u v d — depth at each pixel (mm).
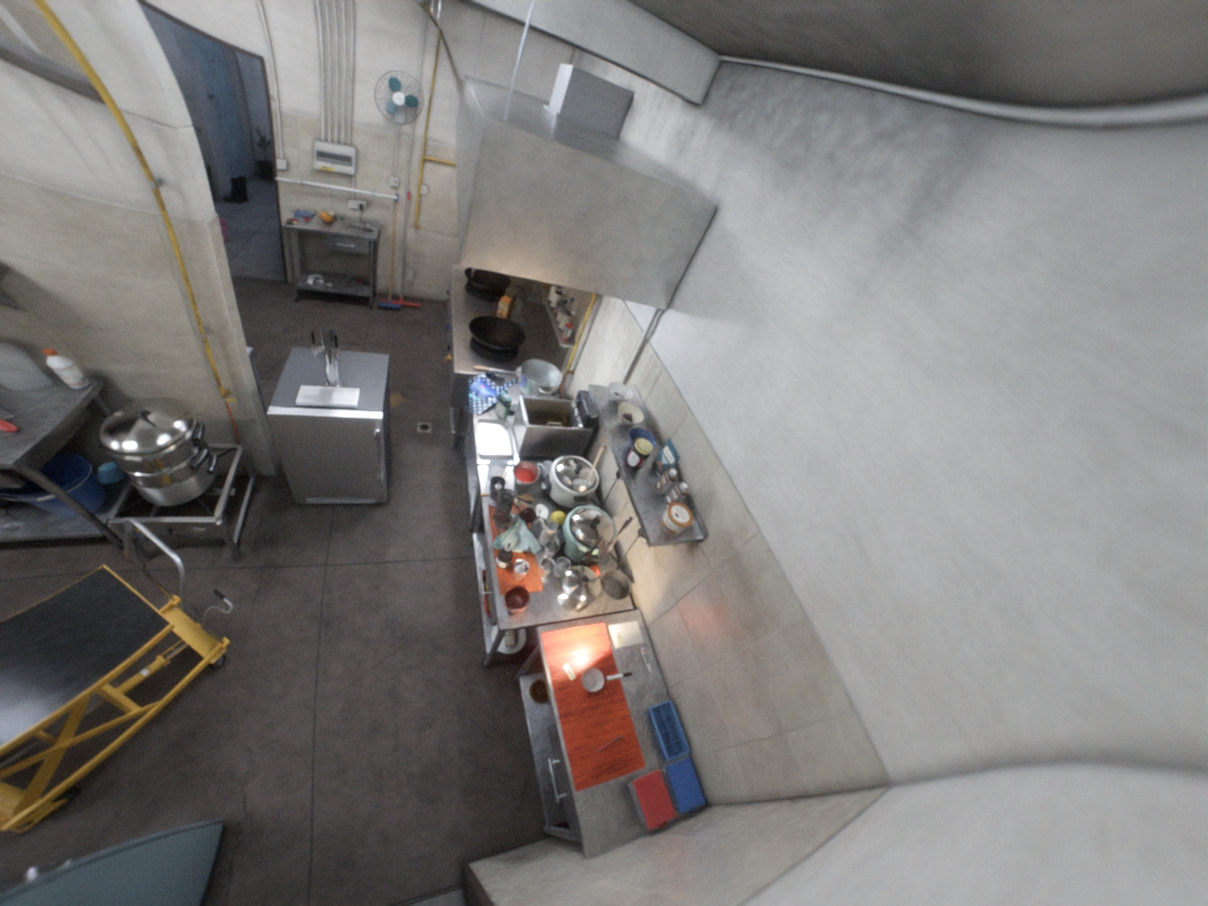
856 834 688
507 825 1790
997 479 714
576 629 1795
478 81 2617
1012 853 444
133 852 941
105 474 1833
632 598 2066
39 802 1192
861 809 788
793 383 1208
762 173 1290
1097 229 553
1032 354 649
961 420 781
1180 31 436
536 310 3634
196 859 1170
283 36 2470
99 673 1135
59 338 1456
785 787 1140
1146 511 510
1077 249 575
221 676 1708
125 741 1407
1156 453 503
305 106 2838
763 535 1308
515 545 1989
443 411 3547
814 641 1103
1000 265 689
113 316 1465
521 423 2324
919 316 858
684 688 1647
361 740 1804
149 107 1076
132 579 1779
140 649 1222
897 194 877
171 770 1407
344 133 3104
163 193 1236
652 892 775
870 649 952
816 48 882
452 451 3286
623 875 949
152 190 1181
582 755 1448
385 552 2518
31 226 1199
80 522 1689
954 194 755
